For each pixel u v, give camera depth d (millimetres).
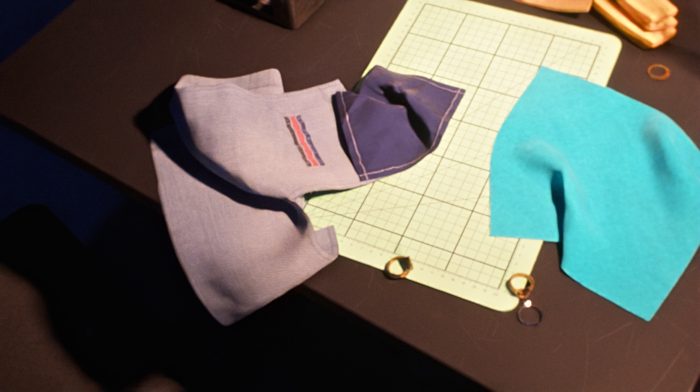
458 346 763
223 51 1003
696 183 819
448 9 1009
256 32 1017
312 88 945
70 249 1207
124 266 1739
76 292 1151
